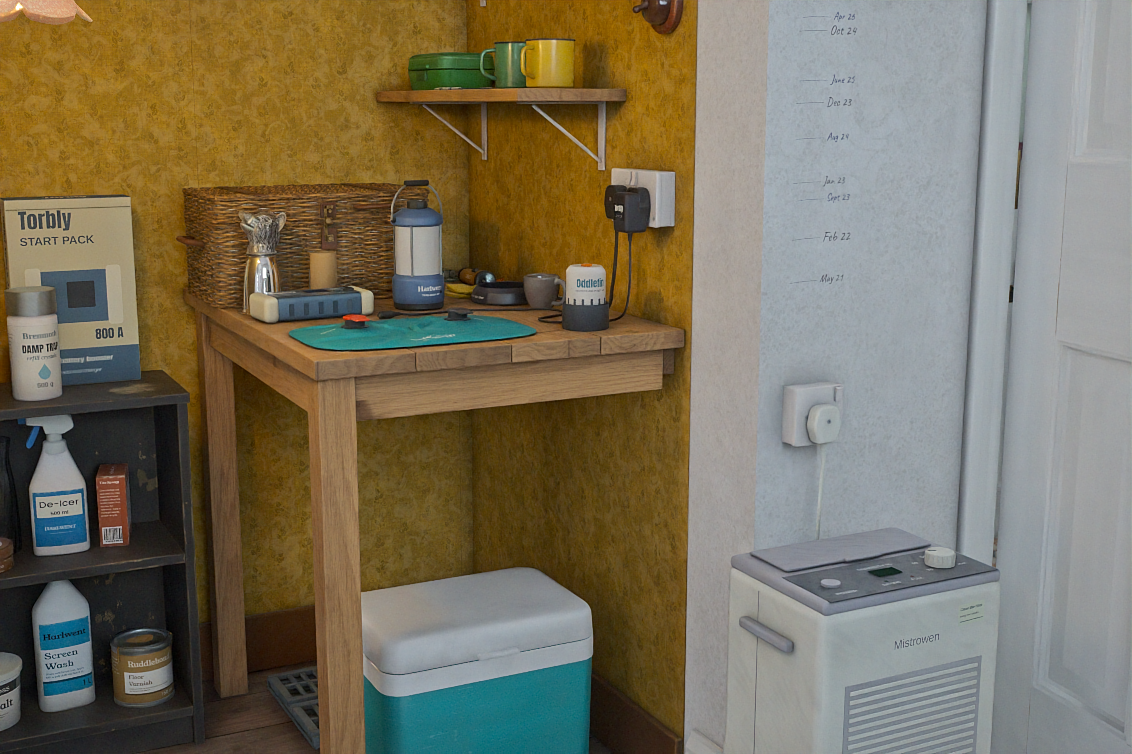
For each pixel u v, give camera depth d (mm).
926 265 2093
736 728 1963
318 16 2671
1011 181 2122
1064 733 2121
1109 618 2020
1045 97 2069
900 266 2070
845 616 1772
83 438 2546
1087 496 2048
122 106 2537
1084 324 2021
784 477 2039
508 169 2687
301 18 2657
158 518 2635
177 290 2639
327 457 1940
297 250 2396
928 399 2141
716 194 2044
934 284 2106
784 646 1812
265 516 2796
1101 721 2047
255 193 2383
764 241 1951
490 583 2358
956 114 2069
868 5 1962
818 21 1929
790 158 1947
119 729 2456
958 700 1886
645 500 2312
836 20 1942
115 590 2621
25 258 2373
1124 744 1999
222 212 2333
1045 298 2098
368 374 1926
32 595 2553
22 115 2463
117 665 2481
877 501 2129
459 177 2859
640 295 2267
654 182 2129
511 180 2679
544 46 2219
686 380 2161
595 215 2383
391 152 2784
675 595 2249
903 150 2035
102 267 2432
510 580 2373
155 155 2578
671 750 2278
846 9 1946
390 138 2778
